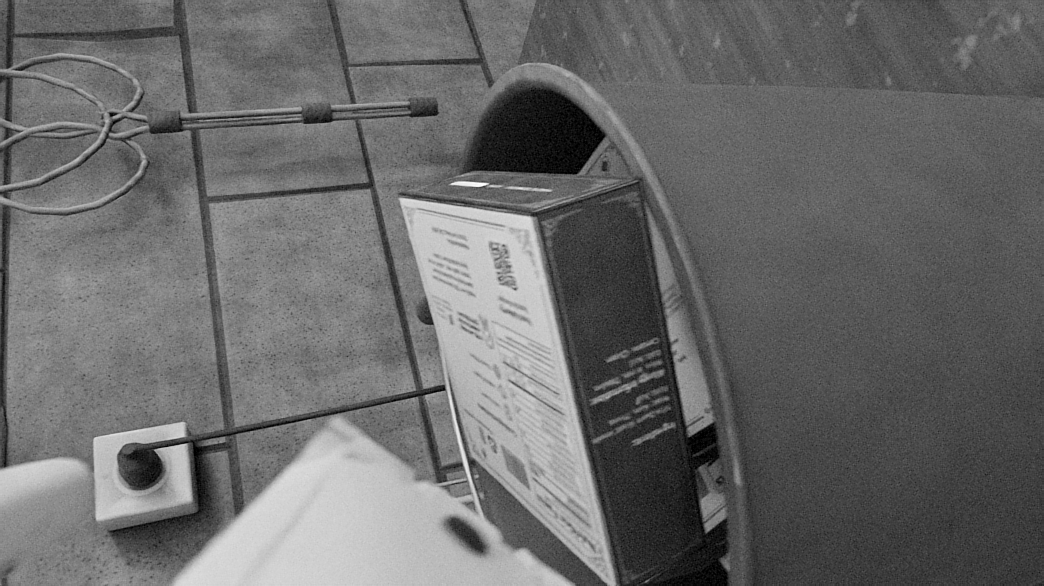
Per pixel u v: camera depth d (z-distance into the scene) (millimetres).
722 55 608
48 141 918
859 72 477
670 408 238
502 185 266
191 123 915
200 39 1050
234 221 923
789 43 533
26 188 829
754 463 206
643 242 222
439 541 71
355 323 894
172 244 890
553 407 239
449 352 329
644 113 256
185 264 881
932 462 232
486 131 366
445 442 848
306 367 854
